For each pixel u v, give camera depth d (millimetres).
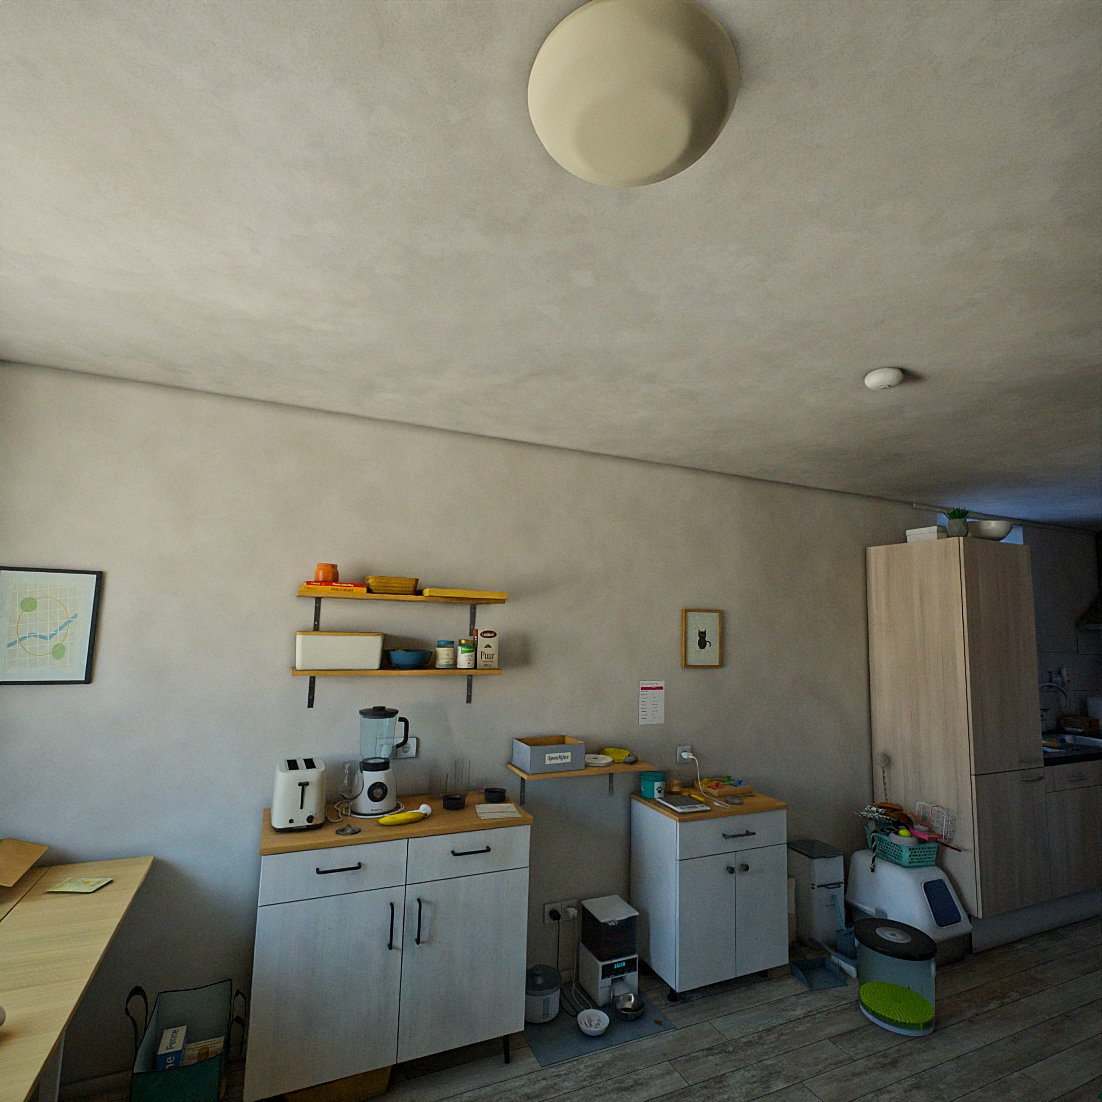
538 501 2851
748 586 3322
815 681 3458
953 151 1065
